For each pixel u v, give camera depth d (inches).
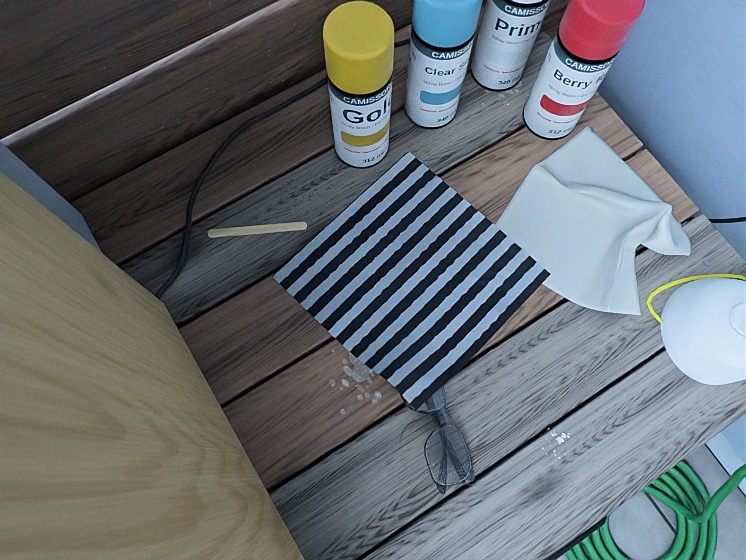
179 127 28.26
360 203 27.47
